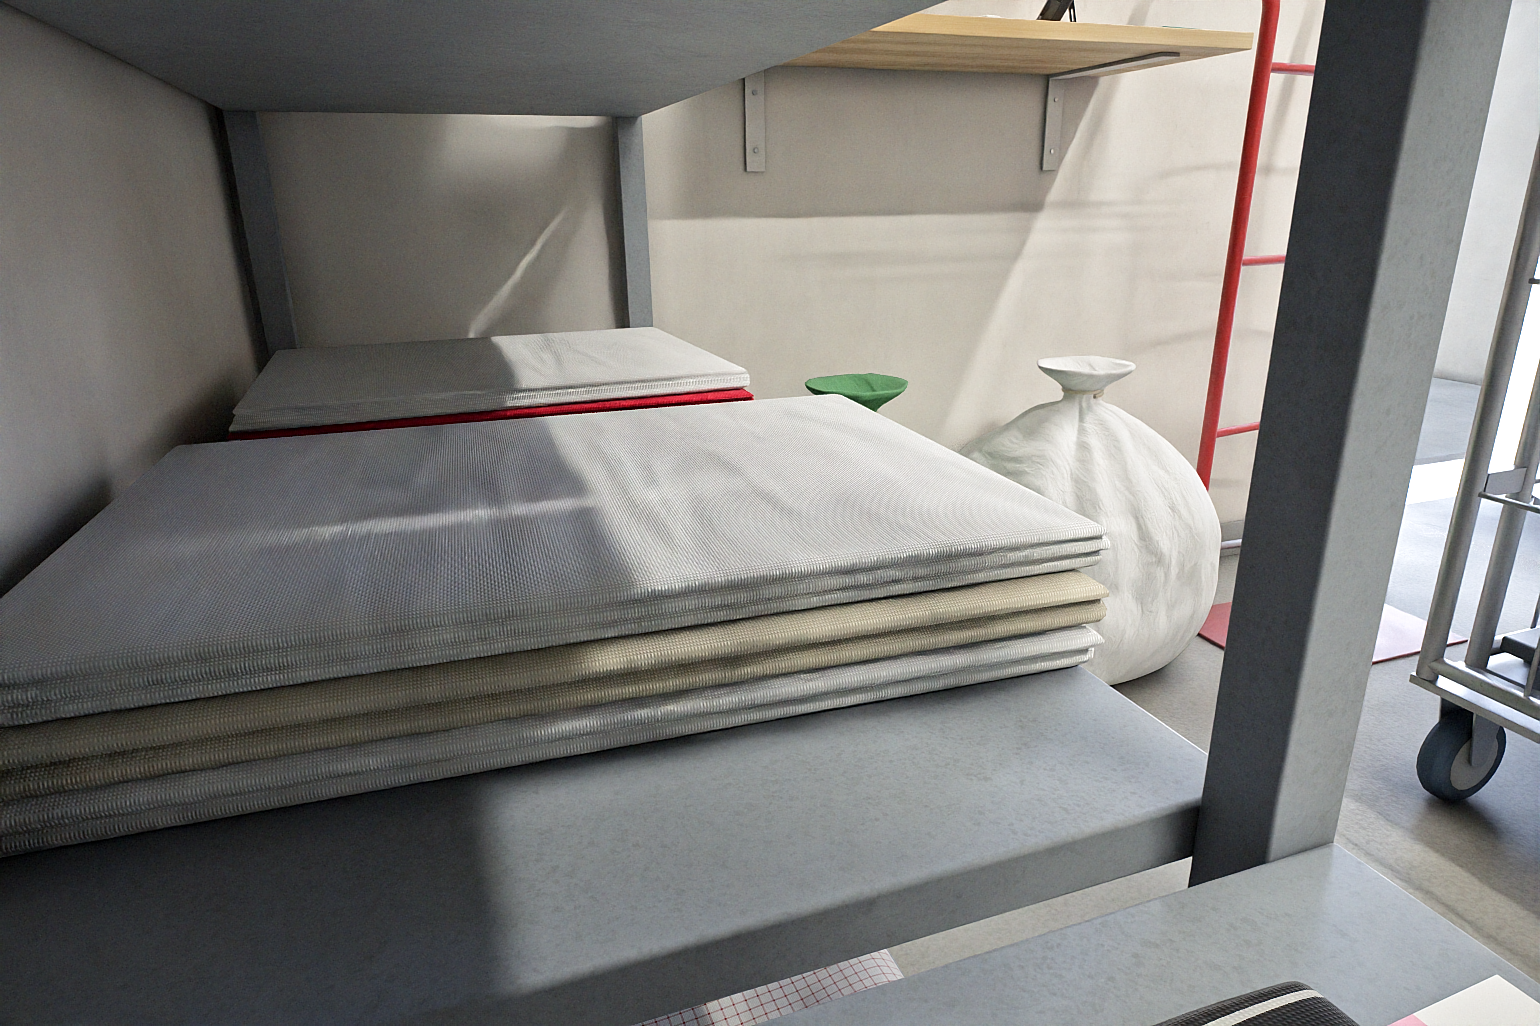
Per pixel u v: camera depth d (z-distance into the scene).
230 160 1.201
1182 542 1.356
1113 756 0.426
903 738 0.443
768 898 0.343
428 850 0.371
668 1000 0.327
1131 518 1.343
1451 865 1.087
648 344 1.093
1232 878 0.350
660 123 1.368
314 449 0.641
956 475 0.562
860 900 0.345
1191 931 0.325
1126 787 0.404
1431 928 0.325
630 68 0.815
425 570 0.427
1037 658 0.494
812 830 0.379
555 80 0.889
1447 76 0.278
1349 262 0.299
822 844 0.371
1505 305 1.021
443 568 0.429
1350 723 0.354
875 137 1.485
